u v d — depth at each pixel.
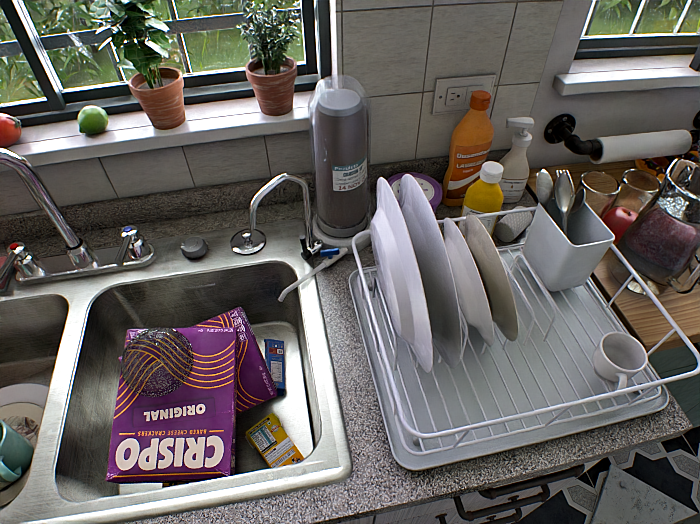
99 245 0.837
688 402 1.102
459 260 0.564
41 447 0.574
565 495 1.343
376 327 0.576
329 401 0.621
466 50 0.755
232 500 0.533
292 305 0.870
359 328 0.707
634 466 1.395
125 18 0.611
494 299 0.567
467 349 0.675
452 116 0.851
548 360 0.660
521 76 0.813
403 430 0.591
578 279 0.704
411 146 0.885
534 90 0.841
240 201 0.886
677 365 0.852
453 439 0.582
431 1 0.682
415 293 0.470
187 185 0.848
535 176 0.973
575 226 0.728
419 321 0.483
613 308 0.742
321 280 0.775
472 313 0.571
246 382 0.699
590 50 0.868
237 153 0.819
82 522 0.512
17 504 0.524
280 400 0.804
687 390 1.011
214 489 0.542
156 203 0.848
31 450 0.715
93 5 0.609
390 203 0.501
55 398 0.622
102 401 0.716
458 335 0.481
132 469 0.543
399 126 0.845
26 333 0.806
